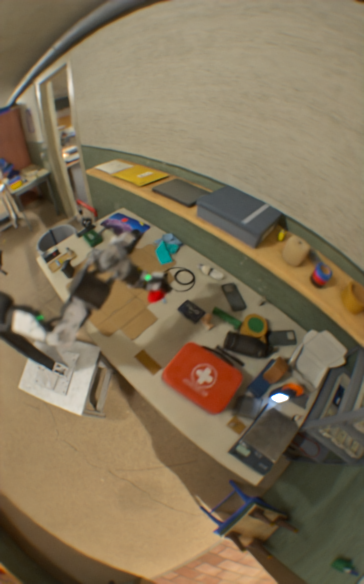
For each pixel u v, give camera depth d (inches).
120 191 52.81
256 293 38.45
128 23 11.42
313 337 27.45
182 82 20.14
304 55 6.54
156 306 36.67
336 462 21.64
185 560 18.88
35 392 36.16
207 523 29.20
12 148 83.49
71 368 39.97
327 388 27.07
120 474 39.76
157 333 33.67
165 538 25.81
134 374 29.60
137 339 32.99
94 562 15.23
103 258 18.93
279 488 30.94
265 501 29.57
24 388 36.30
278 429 22.79
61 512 28.08
